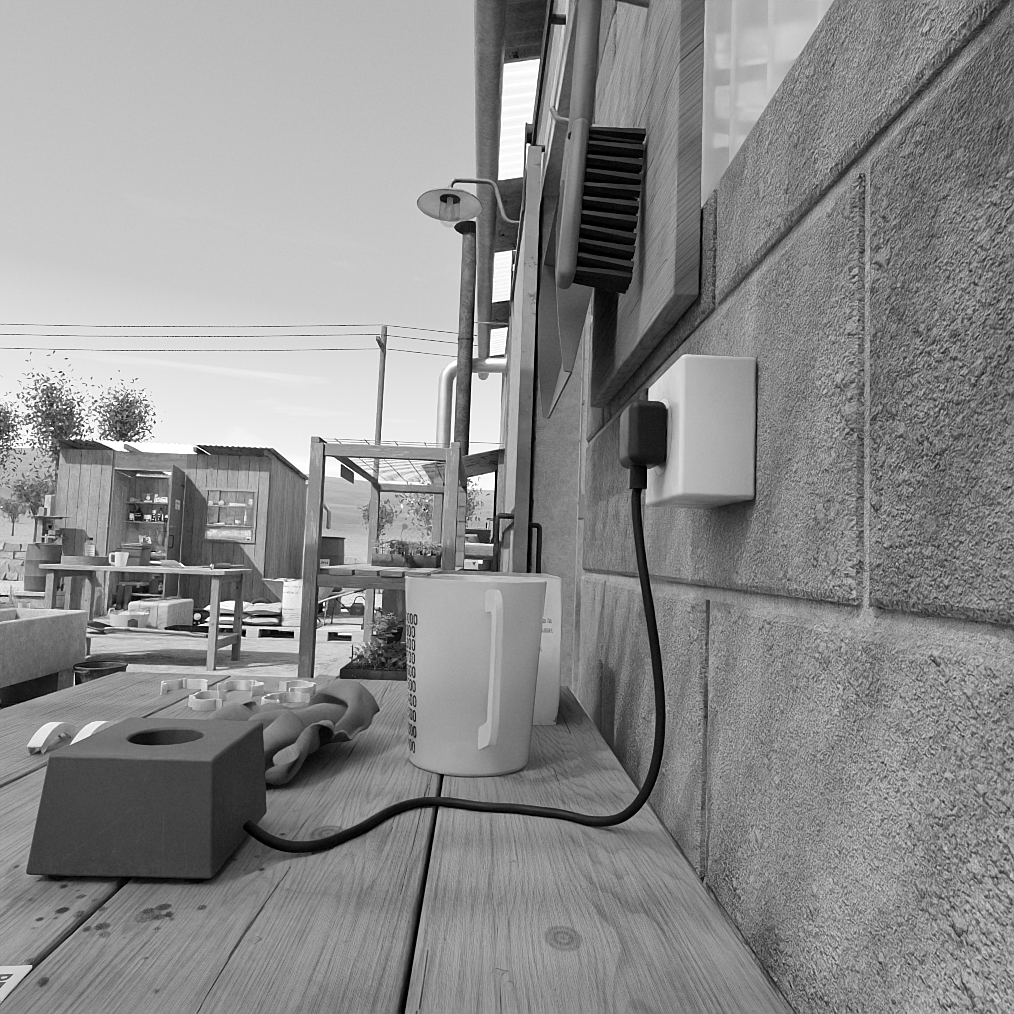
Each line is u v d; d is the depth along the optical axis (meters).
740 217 0.454
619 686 0.774
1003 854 0.210
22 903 0.329
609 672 0.834
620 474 0.814
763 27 0.547
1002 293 0.219
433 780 0.531
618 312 0.749
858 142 0.311
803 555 0.345
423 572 2.349
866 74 0.305
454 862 0.390
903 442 0.267
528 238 2.092
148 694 0.796
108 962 0.285
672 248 0.535
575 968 0.294
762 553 0.396
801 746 0.342
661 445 0.431
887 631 0.281
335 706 0.598
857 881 0.288
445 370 5.657
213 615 5.804
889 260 0.281
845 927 0.295
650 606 0.434
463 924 0.325
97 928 0.309
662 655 0.601
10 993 0.264
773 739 0.374
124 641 7.318
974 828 0.222
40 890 0.342
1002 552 0.214
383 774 0.541
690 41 0.541
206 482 9.860
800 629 0.348
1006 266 0.217
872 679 0.283
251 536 11.803
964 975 0.224
